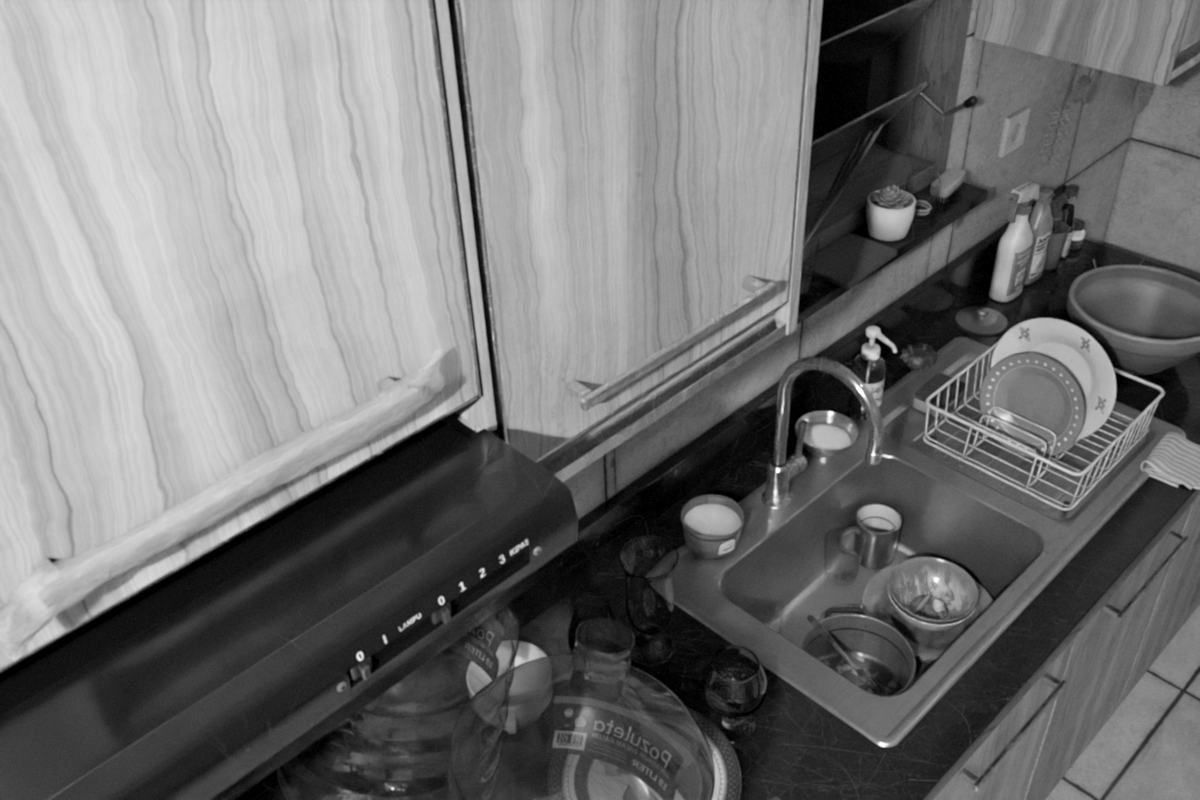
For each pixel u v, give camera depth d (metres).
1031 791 2.174
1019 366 2.009
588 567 1.847
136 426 0.761
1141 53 1.866
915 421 2.166
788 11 1.075
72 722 0.757
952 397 2.165
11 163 0.634
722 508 1.922
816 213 2.010
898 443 2.106
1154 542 1.915
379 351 0.887
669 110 1.012
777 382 2.087
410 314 0.894
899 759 1.572
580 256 1.009
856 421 2.161
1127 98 2.721
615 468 1.824
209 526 0.839
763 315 1.270
